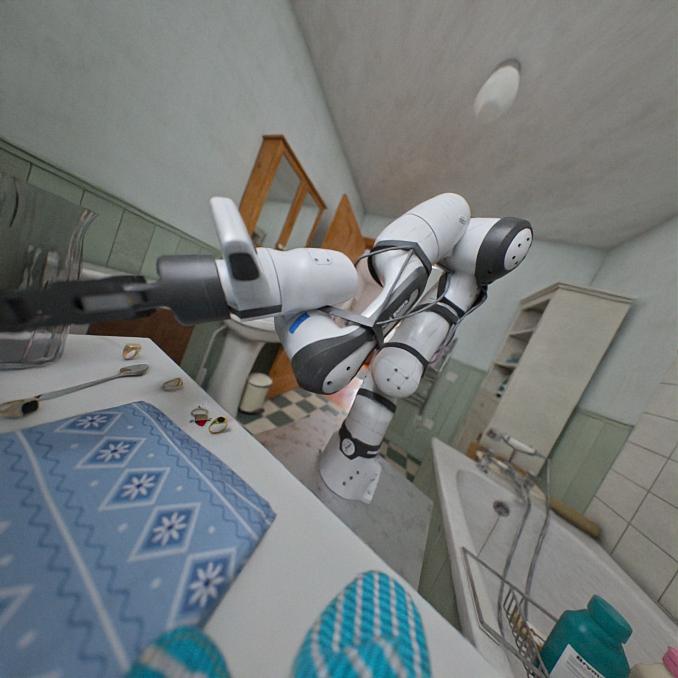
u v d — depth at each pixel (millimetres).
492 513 871
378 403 460
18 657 79
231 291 193
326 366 218
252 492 180
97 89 597
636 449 796
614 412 941
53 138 570
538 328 1215
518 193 1337
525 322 1581
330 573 153
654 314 966
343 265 251
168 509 141
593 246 1486
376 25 878
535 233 1593
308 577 146
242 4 785
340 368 227
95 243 703
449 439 1742
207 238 1011
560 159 1063
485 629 345
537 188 1255
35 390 194
